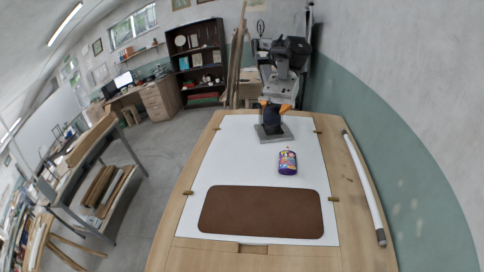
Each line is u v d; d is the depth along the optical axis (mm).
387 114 443
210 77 2365
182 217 490
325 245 443
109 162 2030
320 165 602
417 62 222
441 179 262
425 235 316
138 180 1760
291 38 270
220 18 1386
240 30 792
